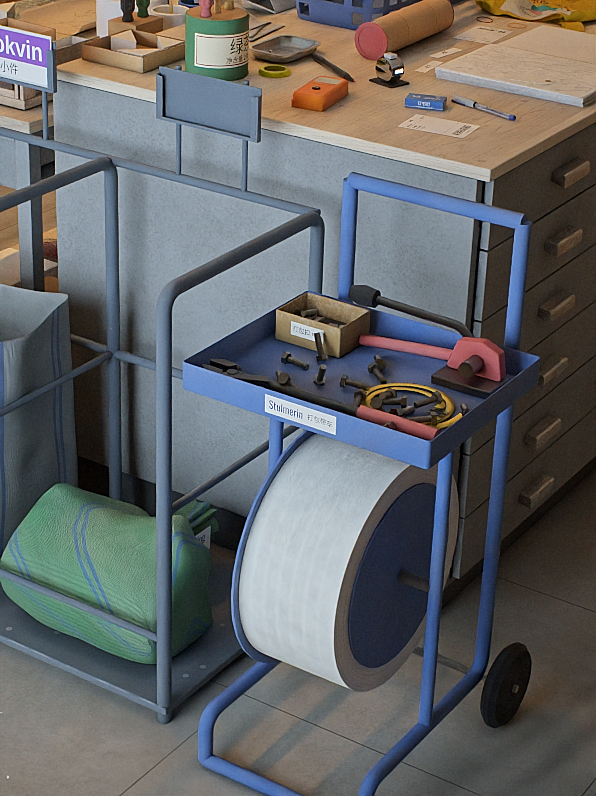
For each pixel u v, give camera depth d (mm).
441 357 2668
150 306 3325
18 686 3044
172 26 3682
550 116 3076
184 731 2946
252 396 2537
